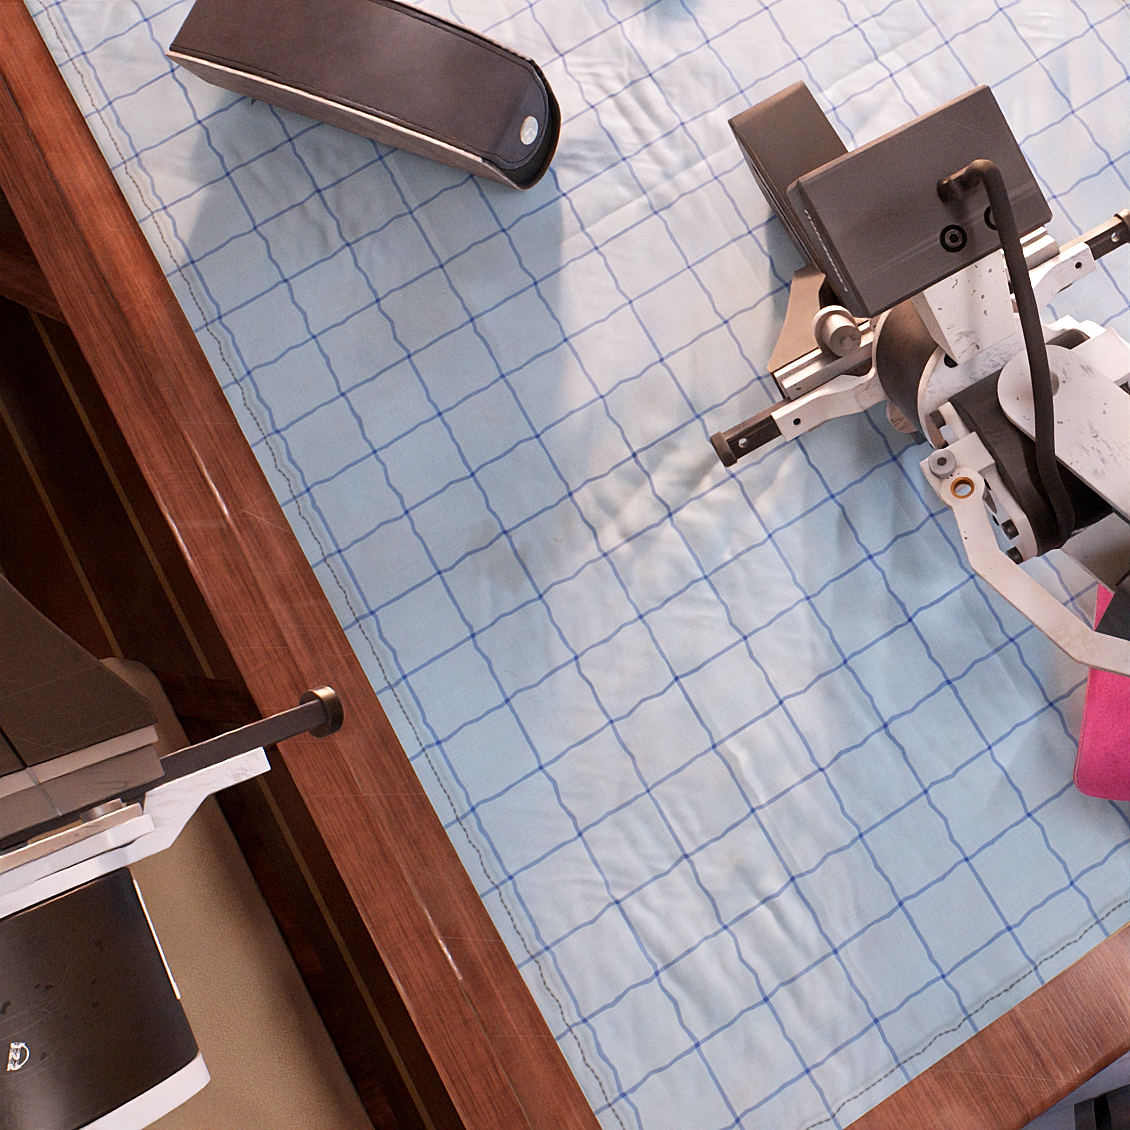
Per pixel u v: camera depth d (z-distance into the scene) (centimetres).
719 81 70.1
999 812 61.1
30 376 143.4
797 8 71.2
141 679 92.3
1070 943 59.7
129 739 34.1
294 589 63.7
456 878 60.5
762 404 65.8
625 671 62.7
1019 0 71.3
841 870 60.5
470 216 68.2
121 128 69.4
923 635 63.1
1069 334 45.0
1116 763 60.2
